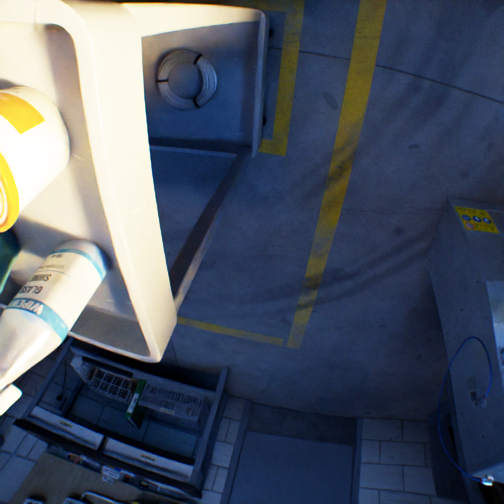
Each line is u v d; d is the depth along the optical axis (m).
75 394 2.136
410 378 1.835
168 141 0.951
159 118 0.923
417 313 1.447
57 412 2.055
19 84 0.243
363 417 2.311
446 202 1.057
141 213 0.291
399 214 1.138
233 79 0.814
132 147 0.251
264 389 2.225
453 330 0.883
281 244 1.334
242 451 2.072
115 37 0.184
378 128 0.957
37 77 0.236
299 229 1.270
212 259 1.465
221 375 2.038
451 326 0.904
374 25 0.756
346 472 1.963
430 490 1.829
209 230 0.596
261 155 1.100
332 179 1.106
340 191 1.130
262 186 1.179
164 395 1.937
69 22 0.154
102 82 0.187
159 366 2.332
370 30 0.768
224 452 2.042
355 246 1.269
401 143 0.970
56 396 2.155
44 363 2.359
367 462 2.010
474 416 0.643
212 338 1.895
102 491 1.656
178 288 0.482
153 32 0.250
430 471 1.928
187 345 2.015
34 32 0.210
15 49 0.222
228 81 0.820
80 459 1.644
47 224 0.362
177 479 1.459
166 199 1.297
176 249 1.470
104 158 0.217
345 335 1.644
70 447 1.485
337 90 0.909
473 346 0.733
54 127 0.249
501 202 1.002
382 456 2.041
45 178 0.259
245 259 1.426
